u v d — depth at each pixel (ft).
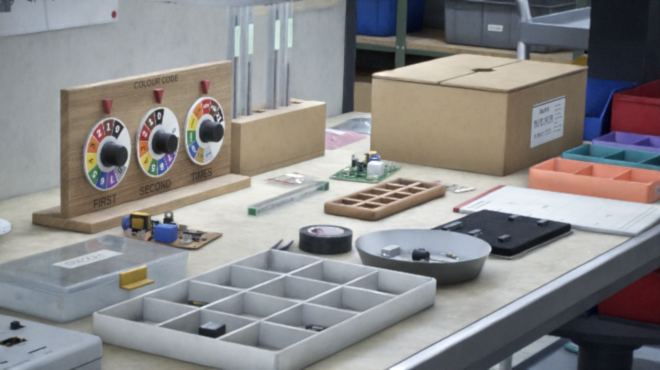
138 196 6.014
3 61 6.030
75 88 5.630
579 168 6.753
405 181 6.509
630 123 8.109
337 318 4.600
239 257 5.411
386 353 4.470
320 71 7.982
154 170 6.053
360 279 4.928
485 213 5.990
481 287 5.150
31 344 4.085
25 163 6.210
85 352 4.113
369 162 6.833
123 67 6.646
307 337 4.396
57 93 6.315
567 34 10.162
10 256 5.331
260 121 6.654
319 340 4.363
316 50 7.923
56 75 6.296
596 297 5.822
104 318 4.454
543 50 17.086
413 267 5.105
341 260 5.416
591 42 8.643
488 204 6.220
